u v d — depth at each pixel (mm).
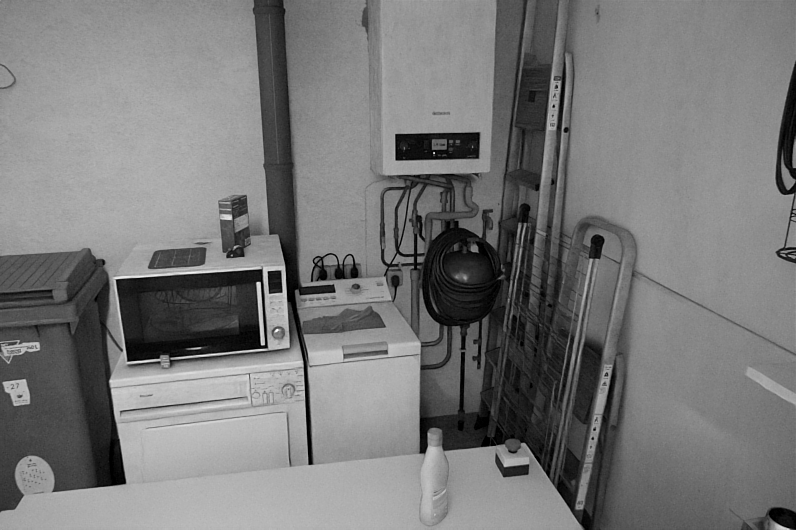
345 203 2747
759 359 1500
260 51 2310
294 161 2652
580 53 2287
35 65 2362
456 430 3174
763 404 1496
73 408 2261
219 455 2018
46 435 2268
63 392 2233
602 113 2157
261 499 1479
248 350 2036
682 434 1817
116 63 2413
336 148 2670
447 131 2398
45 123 2426
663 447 1915
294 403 2068
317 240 2772
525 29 2567
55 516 1423
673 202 1795
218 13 2430
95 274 2447
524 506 1452
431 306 2823
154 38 2413
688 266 1745
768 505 1499
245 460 2046
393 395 2195
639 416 2038
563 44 2302
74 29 2352
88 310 2399
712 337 1663
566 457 2299
